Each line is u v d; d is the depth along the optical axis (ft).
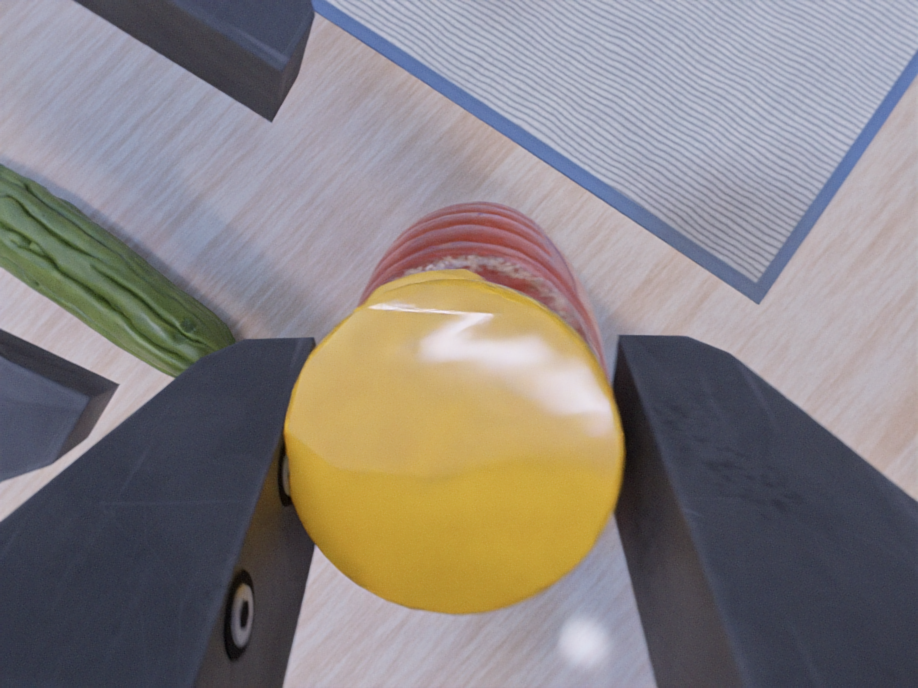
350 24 1.002
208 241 0.973
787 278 0.916
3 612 0.197
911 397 0.883
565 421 0.257
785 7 0.965
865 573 0.208
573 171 0.948
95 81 1.022
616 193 0.940
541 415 0.258
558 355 0.256
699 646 0.213
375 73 0.996
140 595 0.202
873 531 0.223
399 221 0.960
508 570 0.266
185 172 0.991
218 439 0.262
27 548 0.217
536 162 0.961
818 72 0.948
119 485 0.241
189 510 0.231
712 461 0.251
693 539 0.219
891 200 0.922
